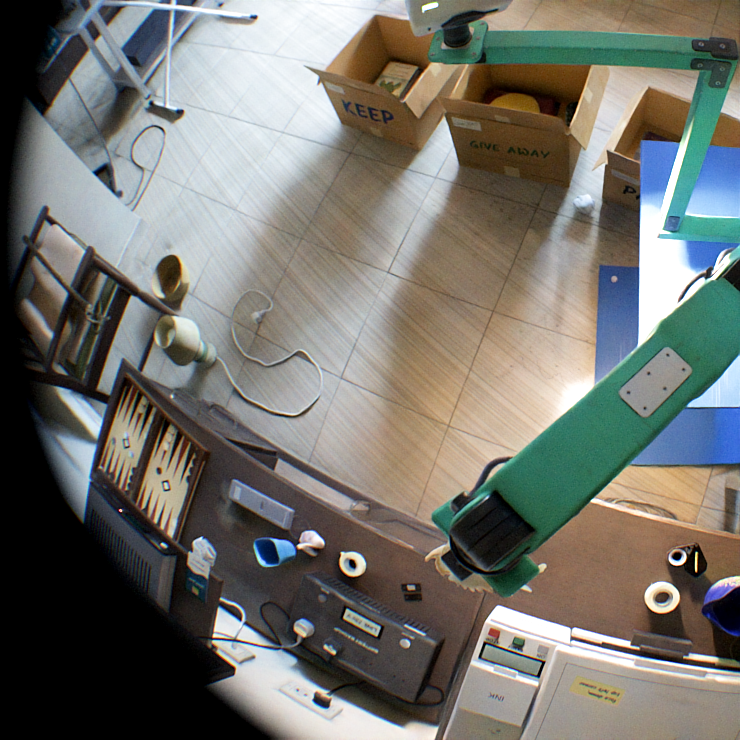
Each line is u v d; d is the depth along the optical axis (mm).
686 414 1634
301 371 1616
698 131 692
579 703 558
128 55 1967
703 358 470
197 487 924
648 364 461
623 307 1779
